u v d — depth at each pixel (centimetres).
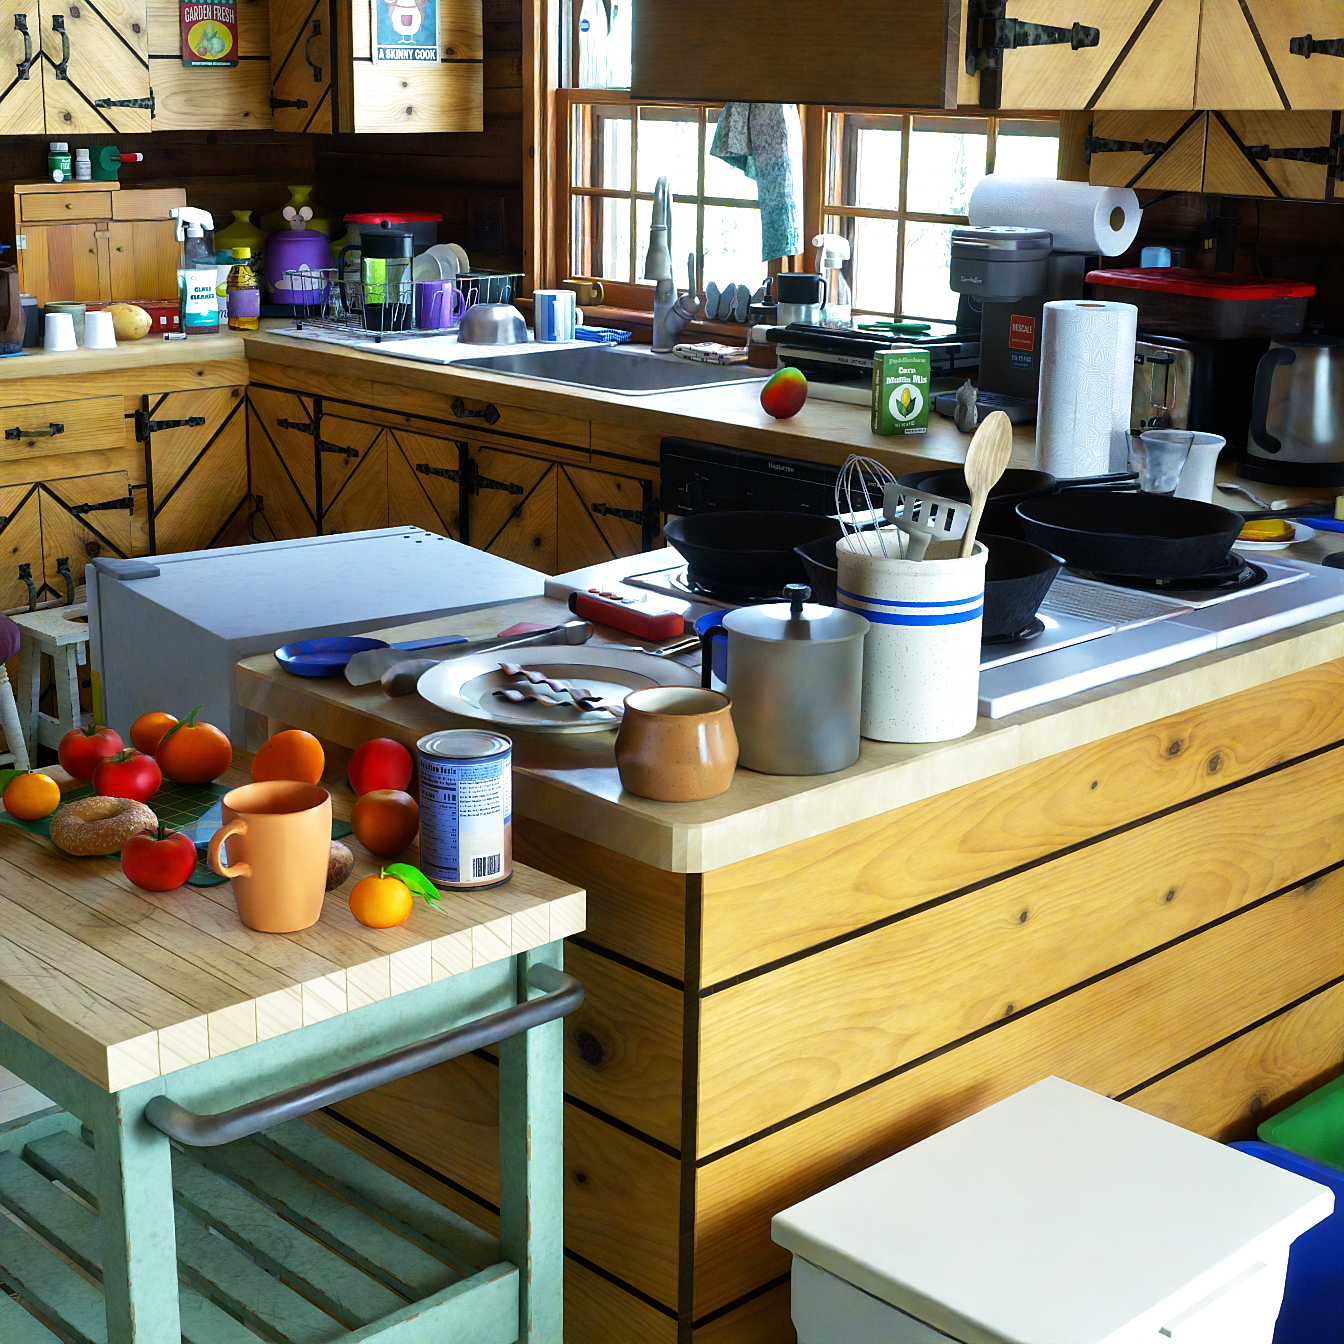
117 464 451.9
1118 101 192.6
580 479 393.3
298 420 455.2
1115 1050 221.2
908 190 412.8
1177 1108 233.0
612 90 464.7
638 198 465.9
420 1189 208.6
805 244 432.7
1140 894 218.3
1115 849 213.2
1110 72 191.4
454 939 163.3
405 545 291.9
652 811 172.6
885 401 350.5
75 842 175.9
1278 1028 245.8
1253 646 225.6
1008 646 217.0
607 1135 185.8
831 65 185.5
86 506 446.0
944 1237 171.4
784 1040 182.5
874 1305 167.9
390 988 159.9
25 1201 191.9
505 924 166.8
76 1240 185.7
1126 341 283.8
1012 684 204.6
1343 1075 251.8
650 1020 178.8
